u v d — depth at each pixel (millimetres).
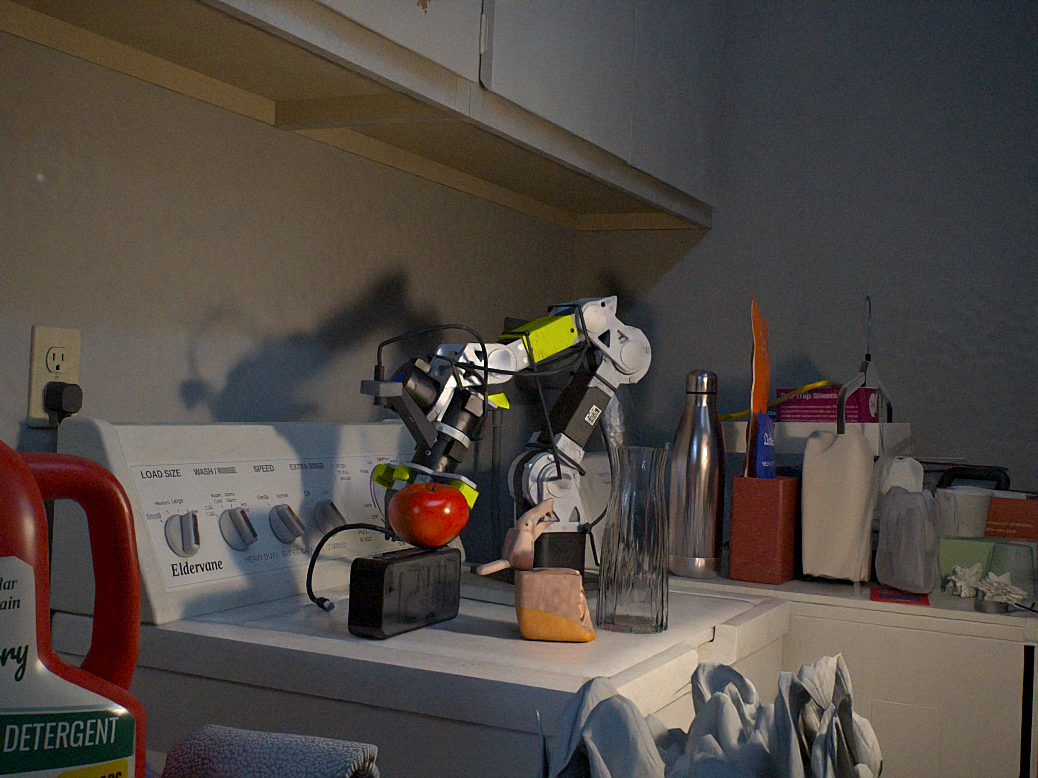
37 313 1422
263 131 1773
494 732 1156
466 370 1533
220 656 1291
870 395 1983
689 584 1809
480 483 2404
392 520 1394
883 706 1687
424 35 1514
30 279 1411
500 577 1630
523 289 2542
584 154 2013
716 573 1849
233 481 1544
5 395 1386
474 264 2350
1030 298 2358
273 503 1595
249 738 790
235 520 1496
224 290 1710
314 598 1494
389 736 1204
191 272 1649
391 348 2099
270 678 1264
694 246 2644
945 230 2427
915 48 2461
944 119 2434
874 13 2497
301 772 765
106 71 1503
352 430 1825
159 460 1445
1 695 653
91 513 736
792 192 2557
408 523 1378
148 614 1335
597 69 1994
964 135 2417
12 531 663
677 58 2331
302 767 767
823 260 2526
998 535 2067
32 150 1407
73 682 689
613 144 2065
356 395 2009
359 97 1721
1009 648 1623
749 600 1696
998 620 1629
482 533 2419
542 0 1804
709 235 2630
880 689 1690
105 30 1459
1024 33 2376
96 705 693
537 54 1796
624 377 1677
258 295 1776
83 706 686
